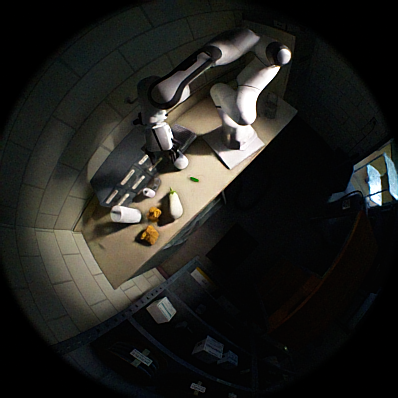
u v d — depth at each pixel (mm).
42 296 333
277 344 1174
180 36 428
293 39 301
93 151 722
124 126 767
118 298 894
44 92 216
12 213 342
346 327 479
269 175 1649
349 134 922
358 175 1309
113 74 440
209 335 686
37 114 260
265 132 858
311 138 1595
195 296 1127
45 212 634
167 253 1467
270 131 852
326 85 737
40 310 247
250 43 234
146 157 783
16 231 377
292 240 1512
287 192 1604
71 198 798
